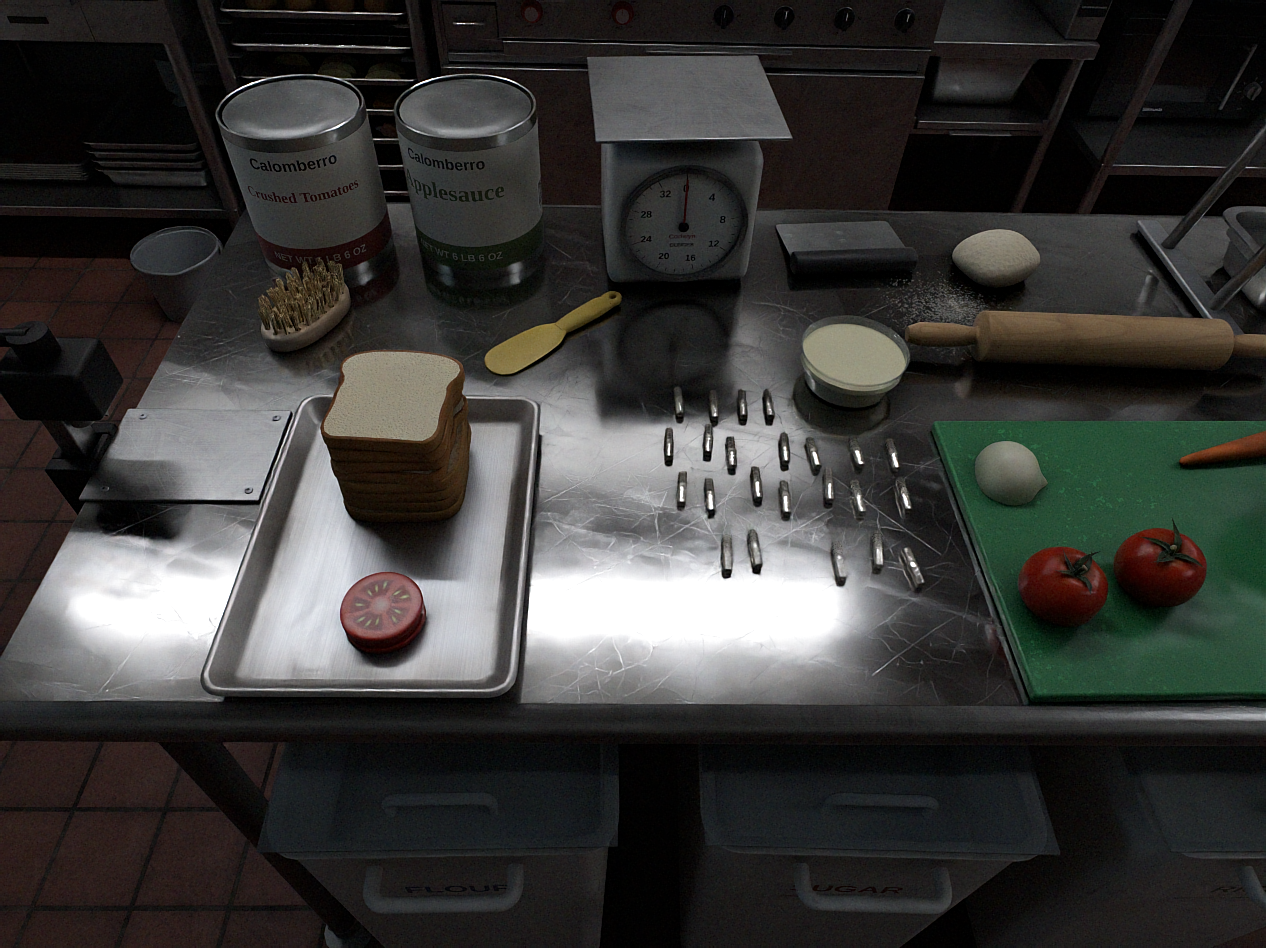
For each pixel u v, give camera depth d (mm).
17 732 646
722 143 910
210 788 869
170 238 2353
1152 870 888
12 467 1991
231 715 648
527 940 1123
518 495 787
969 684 677
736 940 1136
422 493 741
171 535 757
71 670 667
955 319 991
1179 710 667
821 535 774
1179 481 811
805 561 754
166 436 832
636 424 863
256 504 783
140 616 701
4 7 1951
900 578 744
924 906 820
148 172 2399
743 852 819
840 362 883
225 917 1366
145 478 795
